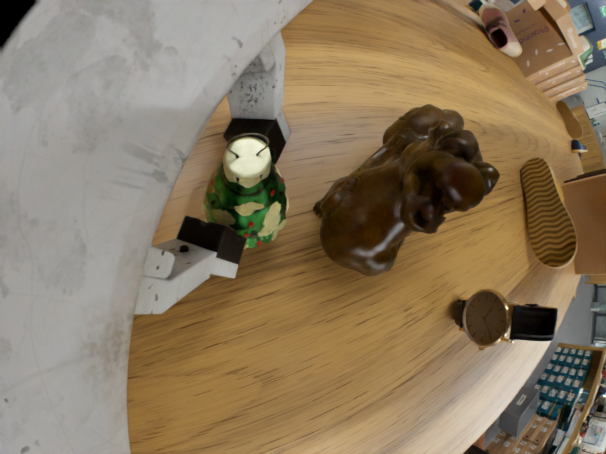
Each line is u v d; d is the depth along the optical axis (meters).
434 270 0.148
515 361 0.196
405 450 0.134
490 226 0.179
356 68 0.136
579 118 2.231
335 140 0.126
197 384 0.090
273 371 0.105
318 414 0.112
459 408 0.157
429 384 0.143
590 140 2.215
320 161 0.121
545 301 0.235
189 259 0.052
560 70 0.275
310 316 0.115
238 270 0.103
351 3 0.145
